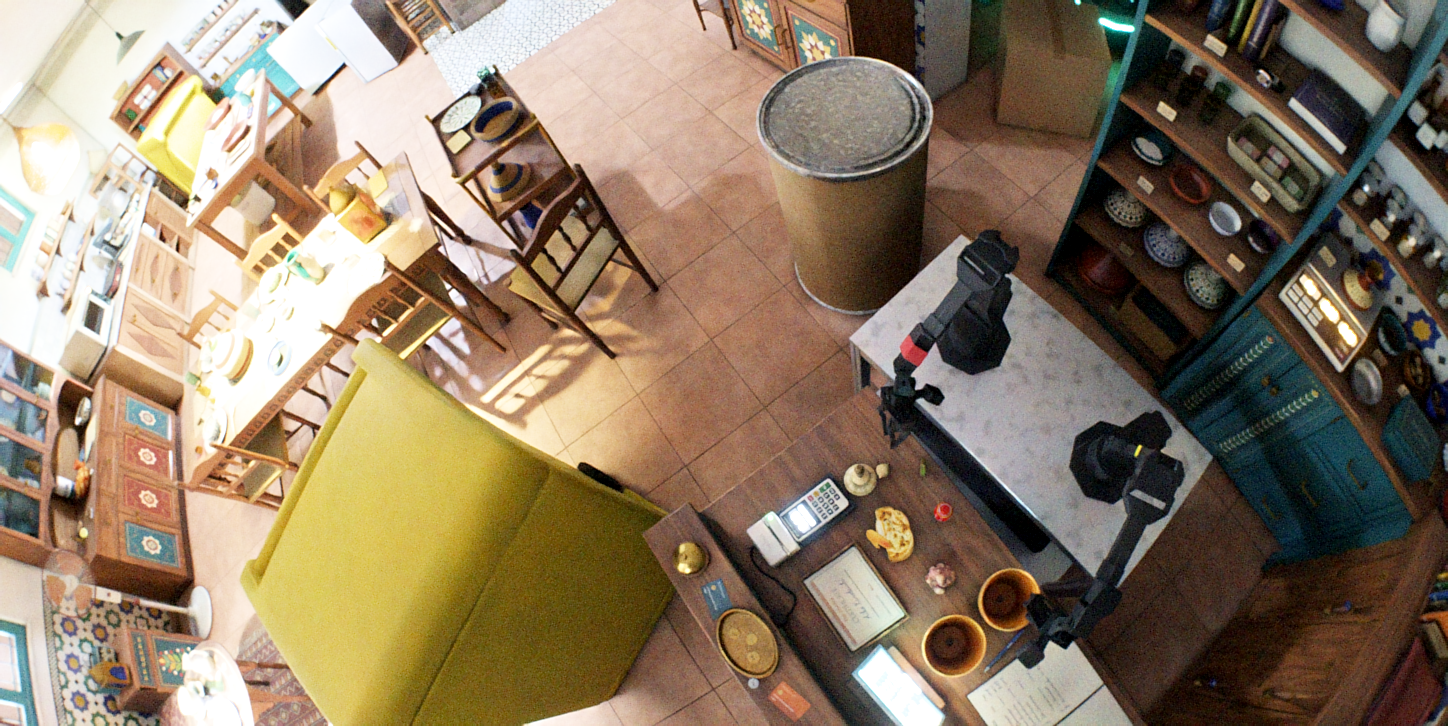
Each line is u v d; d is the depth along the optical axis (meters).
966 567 1.279
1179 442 1.217
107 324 2.972
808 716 1.114
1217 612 1.561
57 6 1.735
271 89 4.194
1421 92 0.543
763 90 3.144
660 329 2.658
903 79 1.770
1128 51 1.198
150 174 4.721
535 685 1.462
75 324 2.621
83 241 3.236
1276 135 1.094
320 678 0.978
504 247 3.139
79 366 2.758
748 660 1.195
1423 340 0.859
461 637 1.100
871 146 1.668
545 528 1.245
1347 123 0.769
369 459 1.174
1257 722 0.882
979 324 1.361
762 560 1.413
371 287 2.038
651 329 2.670
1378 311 0.938
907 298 1.578
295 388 2.312
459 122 2.449
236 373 2.270
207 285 4.212
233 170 3.192
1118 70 2.638
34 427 2.172
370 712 0.934
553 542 1.294
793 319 2.513
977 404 1.412
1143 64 1.278
